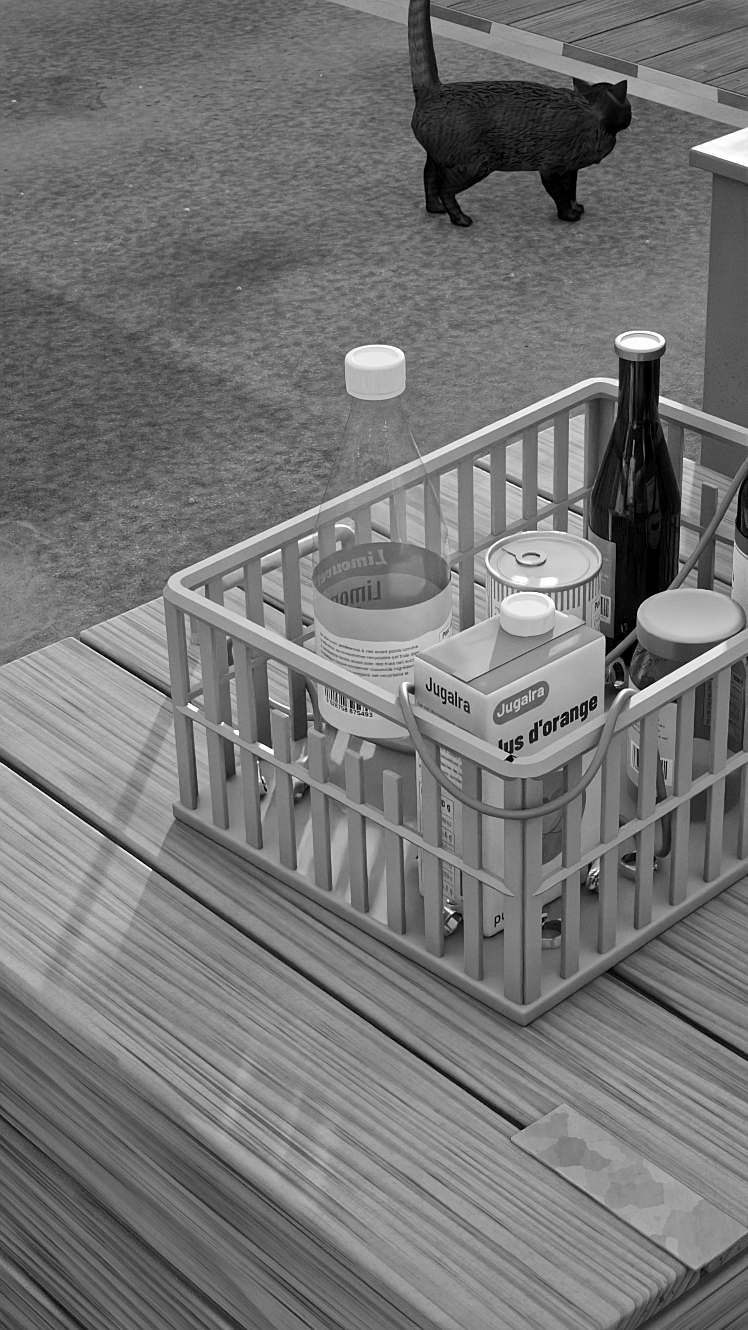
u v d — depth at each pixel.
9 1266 1.647
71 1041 1.406
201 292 4.399
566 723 1.400
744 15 5.686
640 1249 1.235
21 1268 1.644
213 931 1.466
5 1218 1.615
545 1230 1.248
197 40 5.648
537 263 4.465
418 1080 1.348
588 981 1.411
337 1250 1.253
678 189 4.757
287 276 4.449
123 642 1.755
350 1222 1.257
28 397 4.048
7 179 4.916
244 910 1.483
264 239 4.604
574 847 1.357
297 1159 1.298
